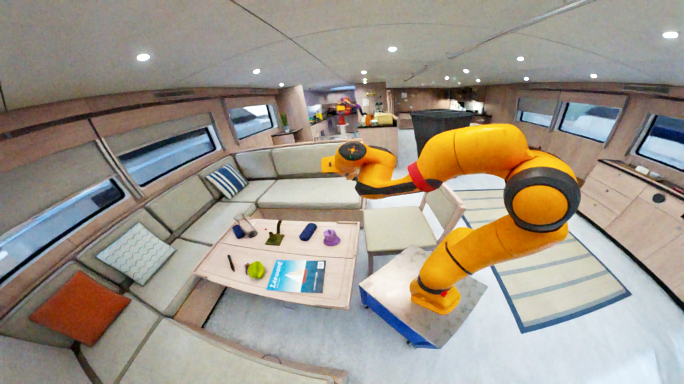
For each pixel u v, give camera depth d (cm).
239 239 102.4
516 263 98.4
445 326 42.8
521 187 15.9
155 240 87.5
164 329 46.4
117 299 49.1
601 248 75.4
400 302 55.7
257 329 81.5
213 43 56.7
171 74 74.8
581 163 132.9
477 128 23.1
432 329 42.9
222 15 36.6
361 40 89.6
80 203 114.2
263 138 280.8
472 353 53.4
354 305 97.6
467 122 175.0
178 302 65.9
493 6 32.9
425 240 93.0
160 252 86.2
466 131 24.4
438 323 44.5
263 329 81.8
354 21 60.6
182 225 126.2
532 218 15.2
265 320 88.2
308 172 192.2
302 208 154.9
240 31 53.1
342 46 100.4
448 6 40.3
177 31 35.9
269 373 36.8
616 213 72.2
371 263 103.2
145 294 62.8
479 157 22.9
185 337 45.4
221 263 83.4
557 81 127.9
